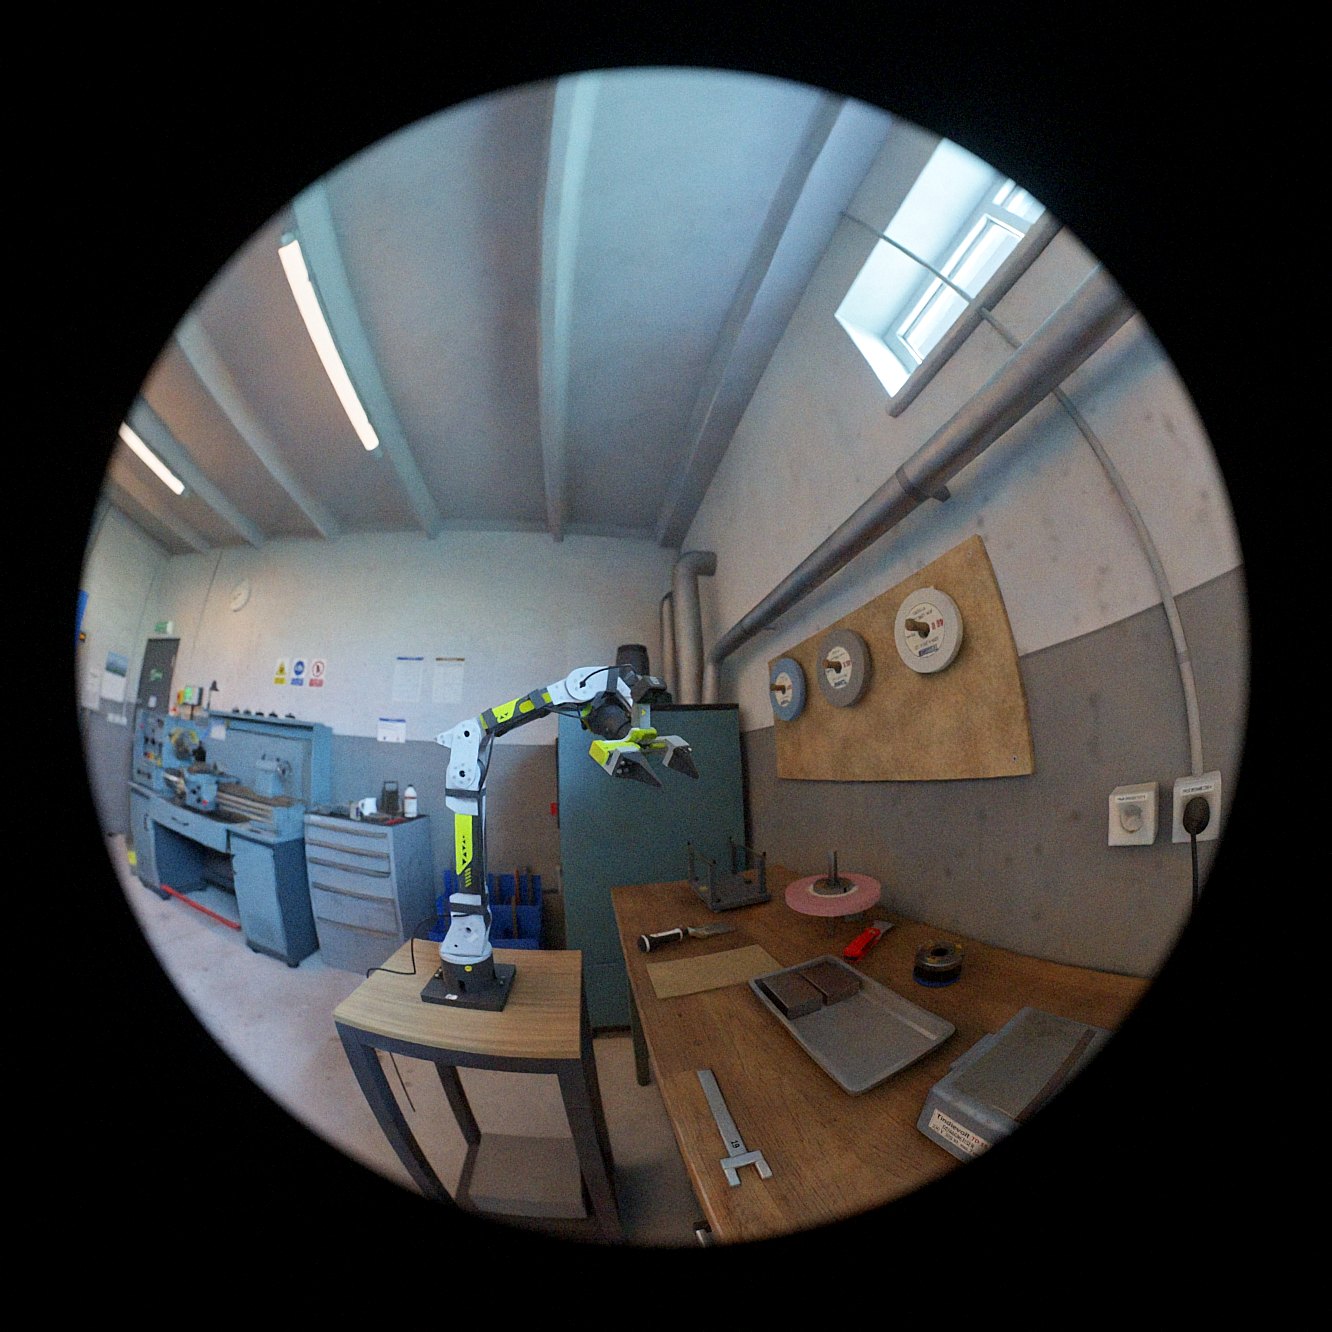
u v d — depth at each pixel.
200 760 1.060
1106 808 0.255
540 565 2.478
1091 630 0.309
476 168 0.407
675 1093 0.239
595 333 1.186
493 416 1.564
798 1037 0.294
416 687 2.076
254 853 0.987
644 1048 0.820
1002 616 0.462
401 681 2.061
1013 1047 0.117
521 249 0.769
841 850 0.880
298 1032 0.506
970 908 0.454
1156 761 0.188
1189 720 0.141
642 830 1.329
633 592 2.565
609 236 0.769
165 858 0.726
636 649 1.958
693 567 1.916
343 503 1.949
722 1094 0.232
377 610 2.137
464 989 0.403
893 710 0.729
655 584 2.617
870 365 0.706
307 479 1.622
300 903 1.115
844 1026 0.313
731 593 1.754
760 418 1.367
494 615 2.316
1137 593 0.228
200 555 1.757
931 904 0.549
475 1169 0.224
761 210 0.649
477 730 0.537
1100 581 0.288
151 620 1.418
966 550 0.528
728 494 1.769
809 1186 0.083
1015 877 0.383
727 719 1.520
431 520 2.211
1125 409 0.174
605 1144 0.408
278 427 1.157
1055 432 0.310
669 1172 0.371
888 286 0.635
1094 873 0.243
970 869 0.481
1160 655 0.196
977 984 0.292
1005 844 0.422
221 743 1.425
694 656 1.771
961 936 0.450
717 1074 0.268
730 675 1.759
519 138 0.338
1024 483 0.395
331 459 1.542
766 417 1.314
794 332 1.015
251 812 1.151
